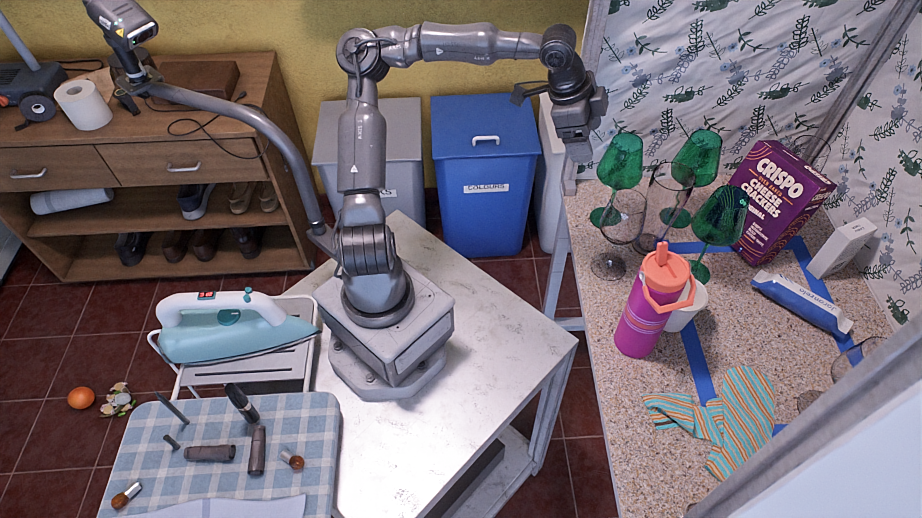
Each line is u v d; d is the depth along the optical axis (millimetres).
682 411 1003
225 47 1911
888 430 357
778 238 1152
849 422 370
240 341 1044
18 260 2365
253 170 1787
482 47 820
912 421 346
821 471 421
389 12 1844
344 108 2025
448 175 1933
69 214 2078
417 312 990
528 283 2248
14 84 1705
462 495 1531
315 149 1892
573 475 1789
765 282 1155
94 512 1750
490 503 1598
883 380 349
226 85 1721
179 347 1029
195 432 981
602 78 1174
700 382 1062
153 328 2150
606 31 1092
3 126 1688
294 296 1164
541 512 1724
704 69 1163
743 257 1242
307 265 2213
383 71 887
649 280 917
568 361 1207
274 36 1889
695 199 1351
